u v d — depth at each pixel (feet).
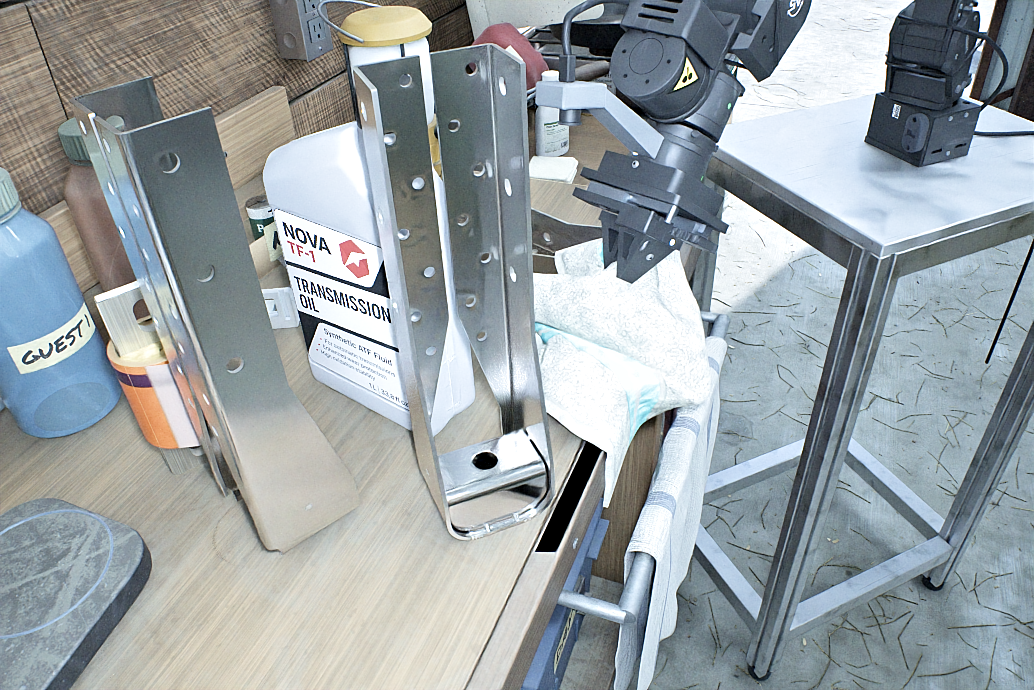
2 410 2.081
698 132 1.824
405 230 1.568
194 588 1.586
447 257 1.705
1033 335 3.604
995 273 7.655
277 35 3.307
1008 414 3.884
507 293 1.579
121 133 1.033
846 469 5.619
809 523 3.471
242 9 3.092
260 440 1.423
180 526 1.724
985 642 4.435
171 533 1.708
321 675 1.418
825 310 7.261
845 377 2.948
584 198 1.957
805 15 1.843
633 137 1.792
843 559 4.981
